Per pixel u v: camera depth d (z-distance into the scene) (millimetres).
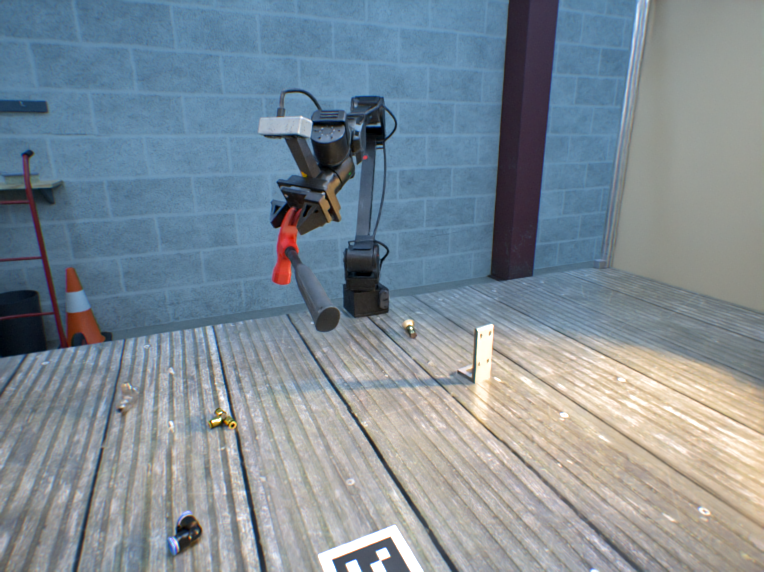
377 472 638
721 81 1232
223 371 912
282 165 3249
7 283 2774
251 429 732
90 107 2712
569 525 551
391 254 3795
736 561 504
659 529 545
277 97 3117
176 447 690
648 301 1289
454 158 3798
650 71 1408
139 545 525
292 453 676
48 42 2557
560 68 3989
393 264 3828
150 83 2801
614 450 681
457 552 515
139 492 603
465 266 4136
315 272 3564
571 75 4056
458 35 3528
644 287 1407
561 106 4101
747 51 1169
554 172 4267
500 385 858
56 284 2879
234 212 3201
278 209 753
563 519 559
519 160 3753
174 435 717
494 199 4071
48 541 530
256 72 3024
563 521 556
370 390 843
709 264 1318
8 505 582
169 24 2762
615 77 4264
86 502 587
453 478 626
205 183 3076
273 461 660
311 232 3466
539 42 3537
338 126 738
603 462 656
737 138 1214
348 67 3256
